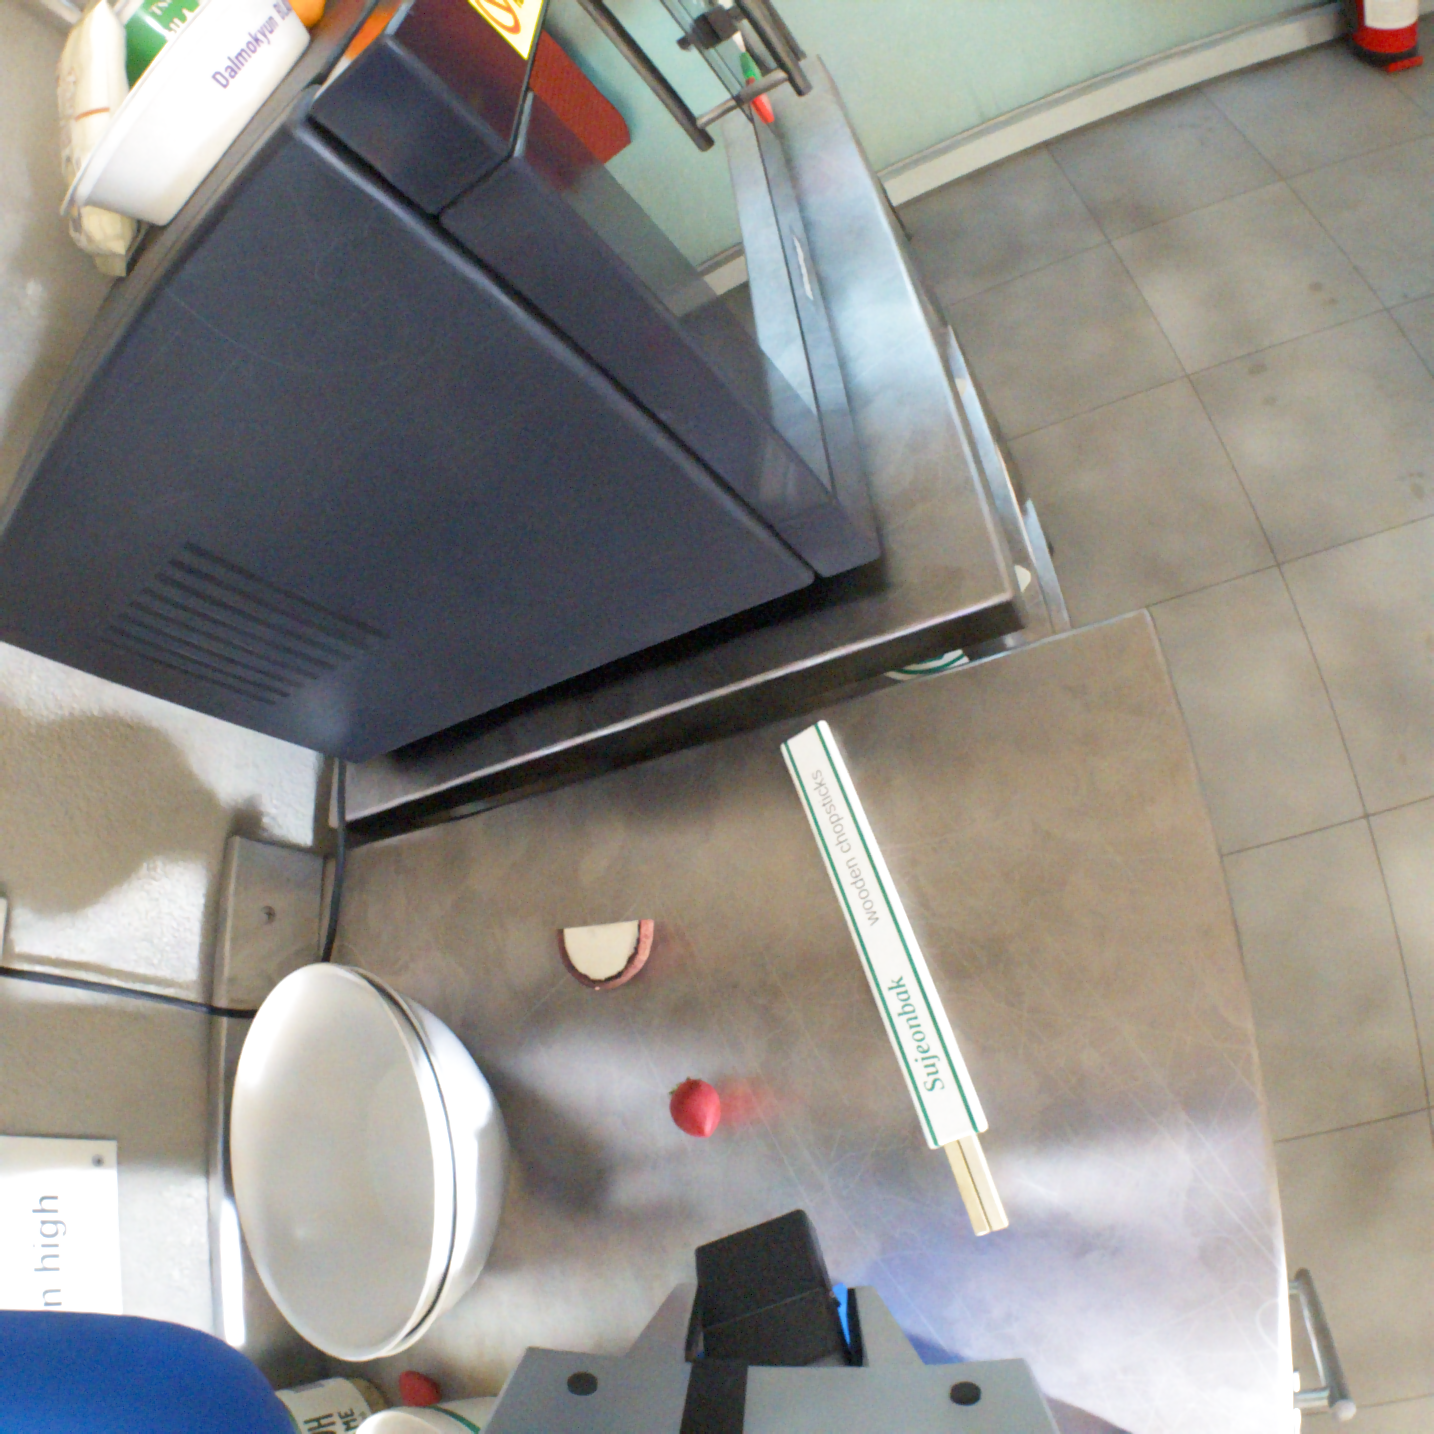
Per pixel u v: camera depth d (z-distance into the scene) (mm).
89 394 212
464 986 435
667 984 363
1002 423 1378
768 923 345
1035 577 677
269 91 232
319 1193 386
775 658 386
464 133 161
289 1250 352
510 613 372
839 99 520
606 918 394
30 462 287
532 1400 118
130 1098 393
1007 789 305
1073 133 1482
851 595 373
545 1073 385
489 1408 300
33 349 438
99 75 261
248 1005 466
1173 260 1266
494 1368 343
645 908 383
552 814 436
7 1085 331
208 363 212
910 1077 284
